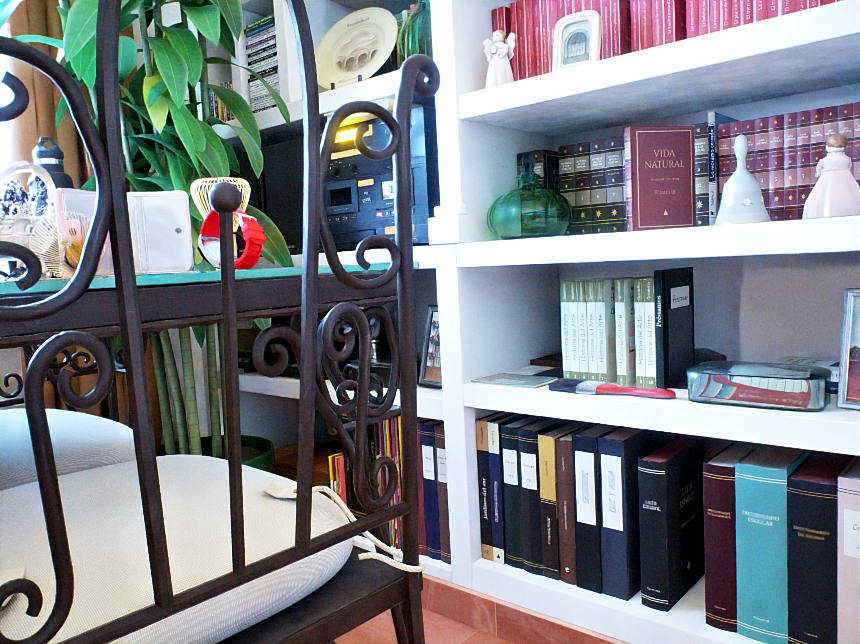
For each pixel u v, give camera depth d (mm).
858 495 977
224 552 596
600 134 1553
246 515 657
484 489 1418
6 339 547
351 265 806
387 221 1529
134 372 453
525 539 1363
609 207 1377
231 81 1864
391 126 604
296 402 2187
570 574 1305
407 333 640
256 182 1823
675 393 1145
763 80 1166
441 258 1387
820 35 949
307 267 551
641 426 1145
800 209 1155
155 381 1746
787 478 1039
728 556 1109
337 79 1646
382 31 1583
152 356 1620
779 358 1357
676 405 1104
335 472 1704
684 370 1285
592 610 1243
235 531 525
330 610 631
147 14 1548
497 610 1371
